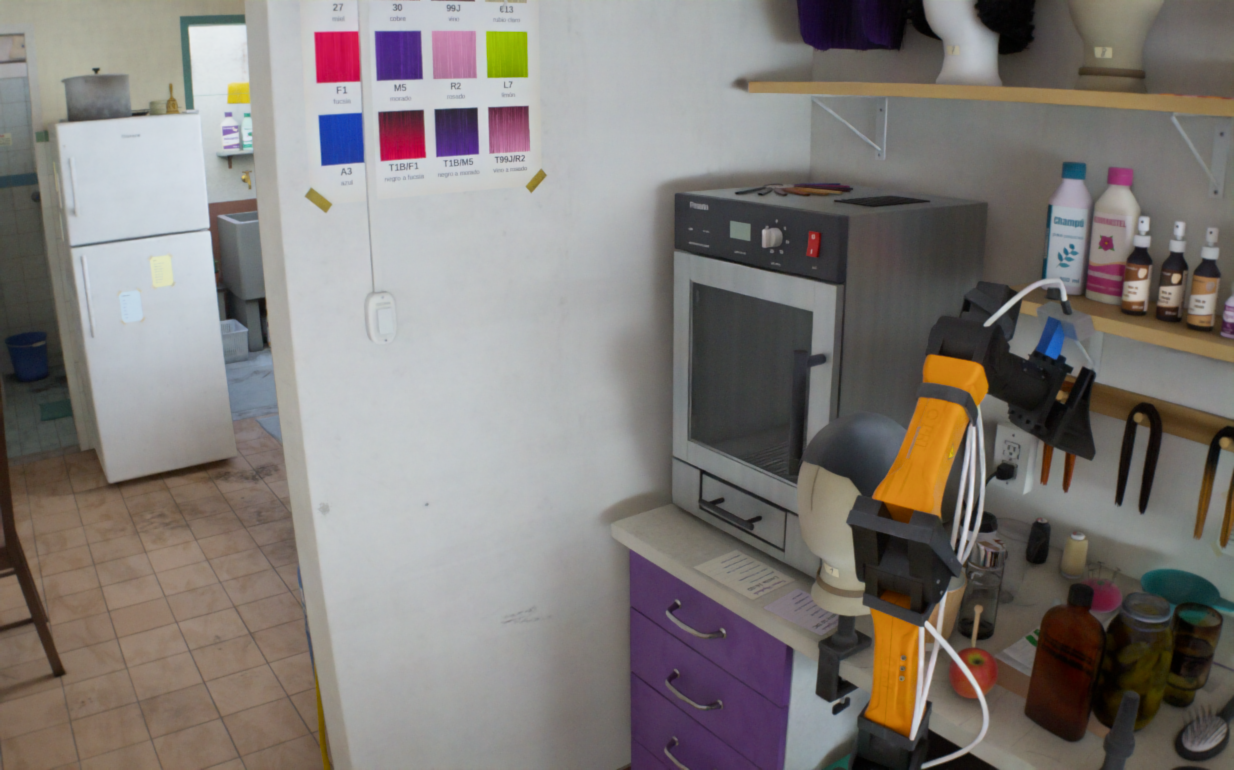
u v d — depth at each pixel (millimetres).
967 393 982
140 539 3487
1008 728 1204
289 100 1373
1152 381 1500
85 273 3590
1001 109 1643
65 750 2267
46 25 3825
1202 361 1421
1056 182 1583
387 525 1645
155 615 2955
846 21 1796
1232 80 1296
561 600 1922
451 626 1776
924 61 1757
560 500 1861
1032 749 1158
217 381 4091
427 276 1582
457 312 1632
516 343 1718
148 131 3663
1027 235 1651
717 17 1811
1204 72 1329
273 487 3993
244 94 5951
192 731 2390
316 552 1583
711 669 1718
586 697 2030
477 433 1713
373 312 1514
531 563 1855
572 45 1638
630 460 1944
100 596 3054
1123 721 1023
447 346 1636
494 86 1569
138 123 3630
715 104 1859
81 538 3471
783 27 1917
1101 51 1293
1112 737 1035
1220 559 1442
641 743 1975
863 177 1938
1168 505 1509
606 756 2113
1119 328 1336
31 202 5511
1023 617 1474
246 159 6301
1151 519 1539
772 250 1537
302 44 1361
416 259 1563
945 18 1457
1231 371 1383
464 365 1665
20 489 3908
